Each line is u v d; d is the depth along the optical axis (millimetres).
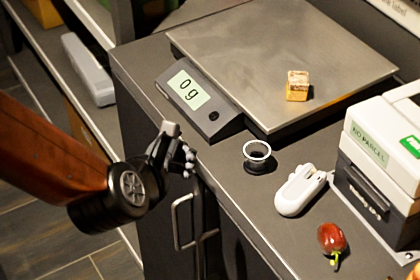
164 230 1285
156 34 1165
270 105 952
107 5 1243
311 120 973
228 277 1042
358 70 1012
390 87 1066
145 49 1133
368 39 1107
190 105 993
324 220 869
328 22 1104
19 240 1963
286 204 850
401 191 762
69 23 1889
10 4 1957
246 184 913
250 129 970
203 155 952
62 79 1712
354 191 859
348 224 864
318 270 813
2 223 2008
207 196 972
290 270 814
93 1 1275
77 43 1728
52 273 1881
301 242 843
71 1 1295
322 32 1083
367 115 791
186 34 1076
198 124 971
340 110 1025
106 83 1611
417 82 836
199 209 1032
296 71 956
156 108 1027
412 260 821
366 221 863
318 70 1011
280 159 948
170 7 1244
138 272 1886
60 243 1956
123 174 666
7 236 1973
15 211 2042
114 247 1947
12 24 2759
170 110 1021
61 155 598
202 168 947
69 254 1928
